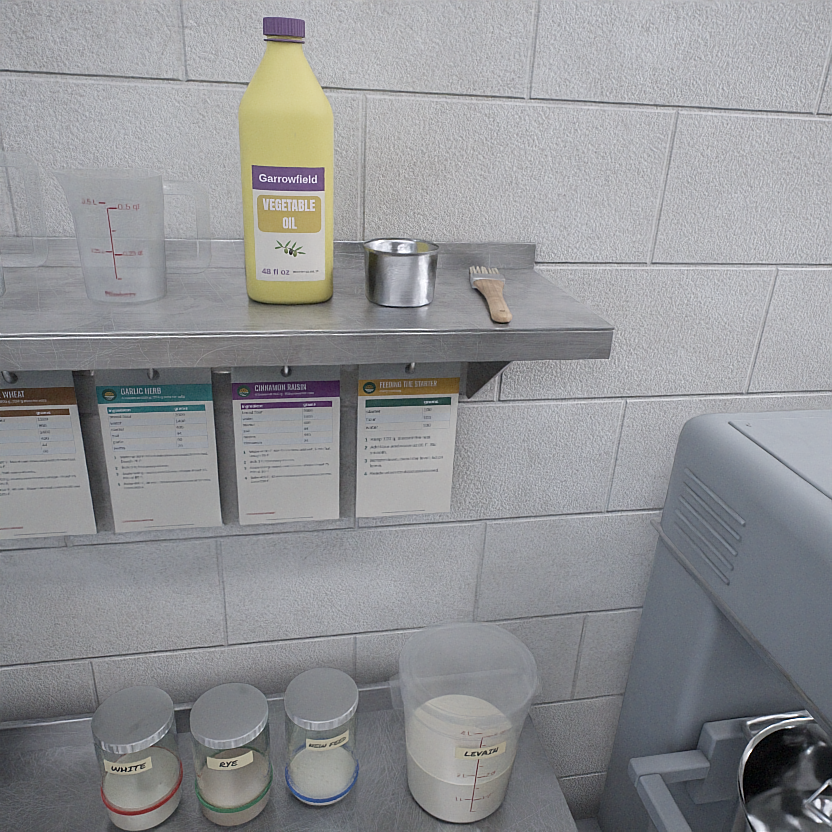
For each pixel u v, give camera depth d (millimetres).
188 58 813
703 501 978
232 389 947
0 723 1088
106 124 824
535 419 1090
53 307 725
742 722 1073
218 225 891
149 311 728
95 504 1010
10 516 961
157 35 798
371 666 1226
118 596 1077
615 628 1298
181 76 819
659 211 993
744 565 898
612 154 949
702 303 1064
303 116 698
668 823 961
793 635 816
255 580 1112
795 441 943
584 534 1197
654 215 994
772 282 1072
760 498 868
